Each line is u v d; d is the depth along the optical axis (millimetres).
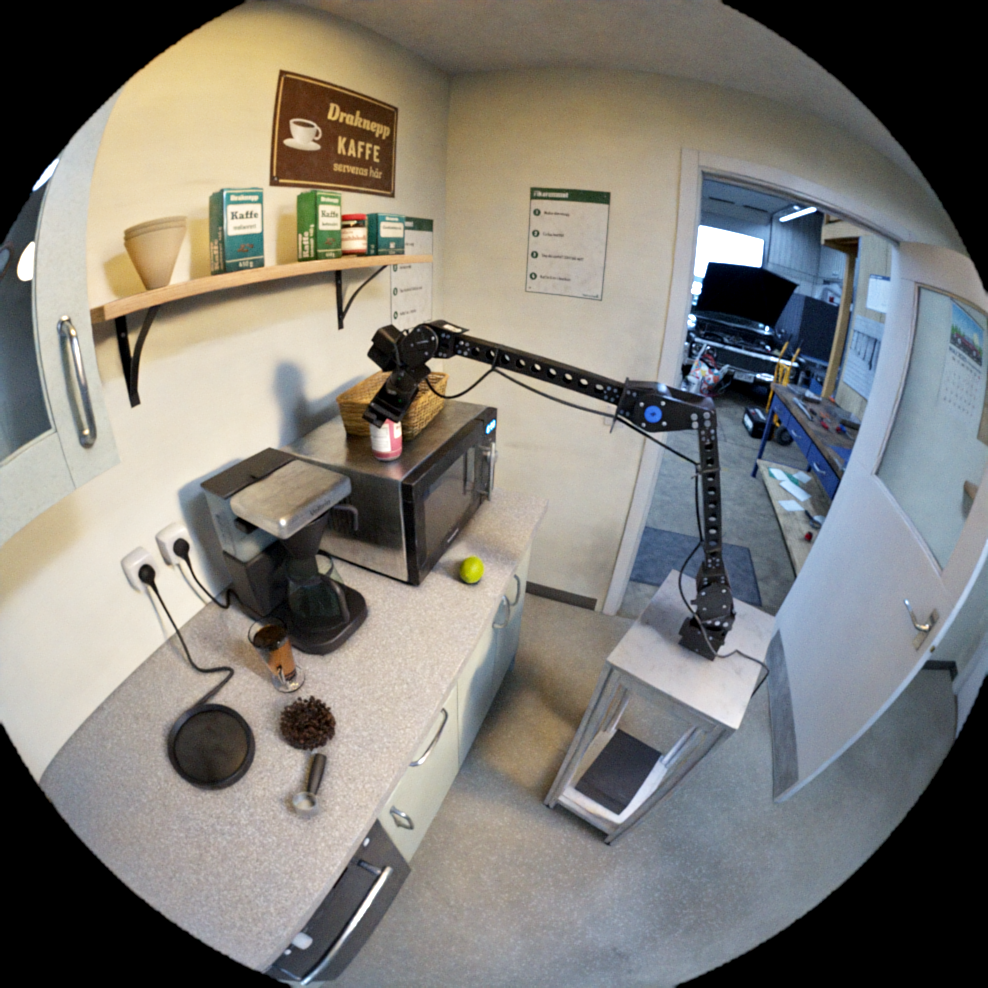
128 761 493
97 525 591
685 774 770
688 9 424
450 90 1237
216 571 917
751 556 2543
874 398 1250
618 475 1780
